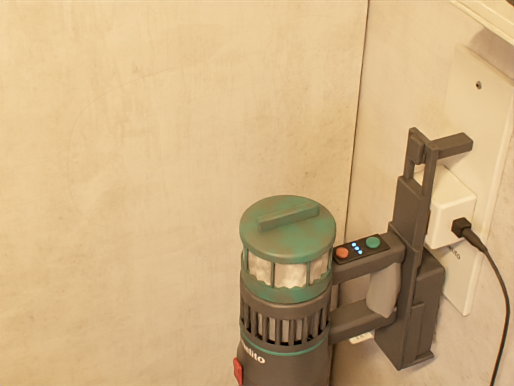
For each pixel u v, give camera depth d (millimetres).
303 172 1043
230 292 1106
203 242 1036
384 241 854
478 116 803
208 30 875
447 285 925
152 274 1030
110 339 1060
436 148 785
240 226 782
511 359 867
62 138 872
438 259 929
